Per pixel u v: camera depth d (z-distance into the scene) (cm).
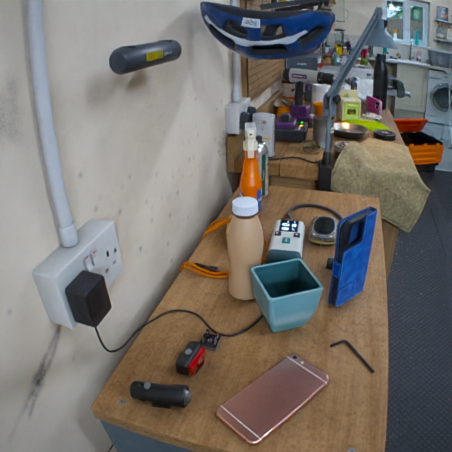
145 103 66.7
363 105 191.4
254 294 62.8
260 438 42.8
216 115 104.7
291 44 71.5
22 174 40.4
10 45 34.1
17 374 40.7
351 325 61.1
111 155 58.8
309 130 145.1
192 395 50.0
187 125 86.5
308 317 59.3
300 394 48.7
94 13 47.2
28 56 37.4
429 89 510.1
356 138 135.4
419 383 140.7
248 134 82.7
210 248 83.5
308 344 58.1
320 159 116.2
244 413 46.3
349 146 113.0
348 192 110.0
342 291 63.6
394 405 132.8
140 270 72.7
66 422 50.5
